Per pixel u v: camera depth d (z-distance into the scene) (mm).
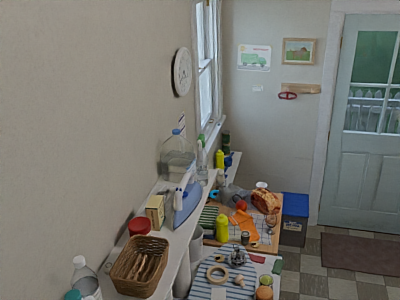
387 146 3172
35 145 957
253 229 2314
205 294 1785
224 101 3340
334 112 3146
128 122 1486
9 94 856
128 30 1420
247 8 2927
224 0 2941
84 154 1188
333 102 3110
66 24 1043
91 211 1260
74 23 1079
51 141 1020
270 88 3183
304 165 3444
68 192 1119
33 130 945
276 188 3633
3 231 872
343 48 2895
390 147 3170
